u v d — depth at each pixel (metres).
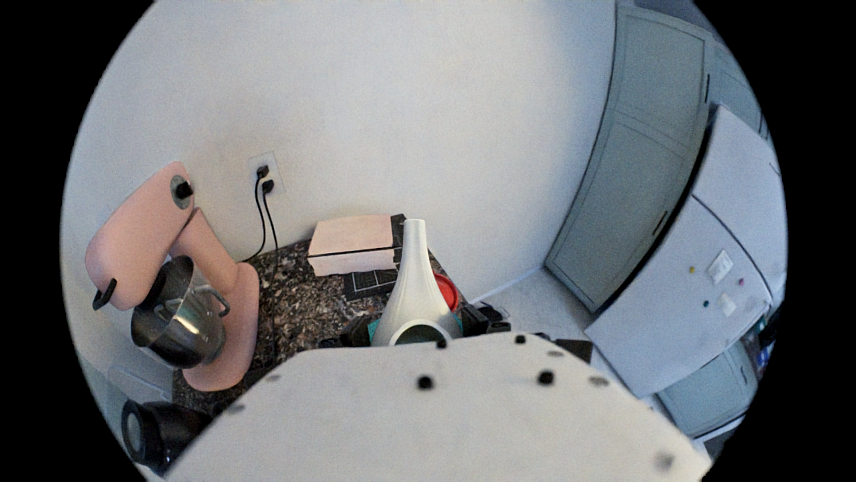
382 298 0.421
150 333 0.140
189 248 0.252
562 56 0.488
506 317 1.336
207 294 0.223
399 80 0.408
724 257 0.255
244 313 0.323
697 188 0.362
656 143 0.566
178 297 0.236
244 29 0.165
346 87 0.370
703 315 0.360
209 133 0.266
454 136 0.575
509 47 0.426
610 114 0.748
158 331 0.164
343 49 0.307
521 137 0.682
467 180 0.707
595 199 1.058
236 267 0.403
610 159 0.873
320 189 0.501
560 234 1.396
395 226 0.597
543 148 0.770
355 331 0.111
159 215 0.151
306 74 0.310
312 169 0.458
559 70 0.530
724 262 0.255
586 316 1.311
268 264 0.473
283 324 0.355
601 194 1.007
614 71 0.582
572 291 1.484
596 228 1.105
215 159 0.308
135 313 0.116
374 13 0.269
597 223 1.089
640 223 0.801
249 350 0.278
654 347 0.644
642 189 0.739
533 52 0.455
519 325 1.305
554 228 1.327
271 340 0.324
